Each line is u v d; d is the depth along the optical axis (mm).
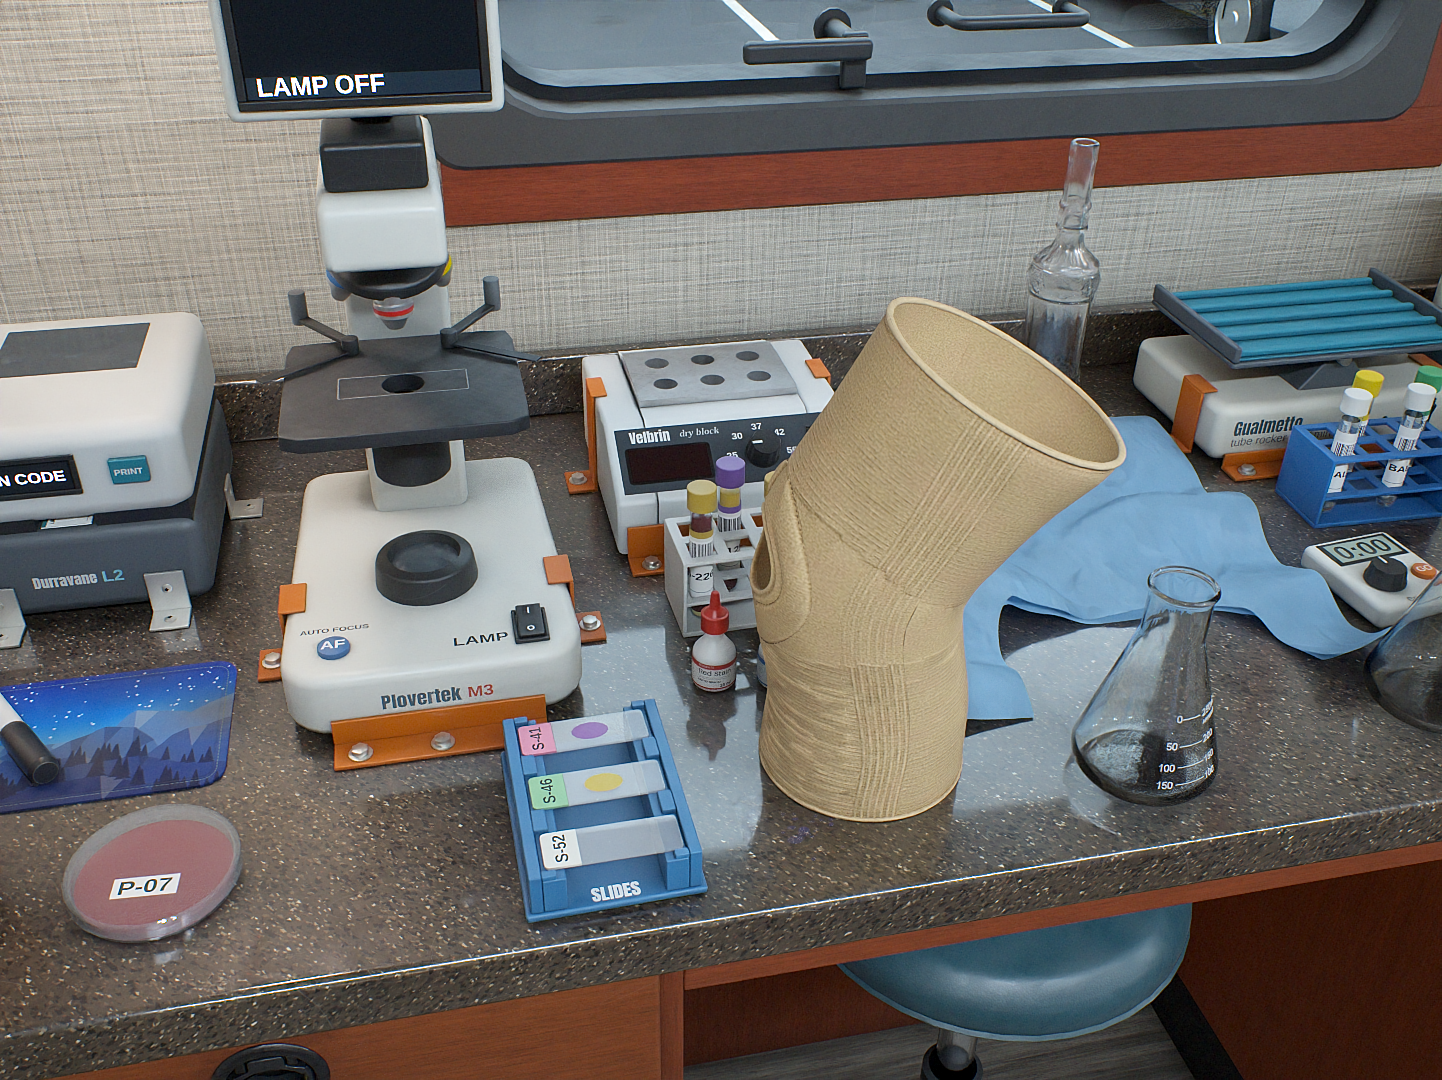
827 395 1065
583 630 939
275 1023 696
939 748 781
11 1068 672
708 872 757
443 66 725
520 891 743
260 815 789
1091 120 1185
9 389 918
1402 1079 1286
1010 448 646
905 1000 1064
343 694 820
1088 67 1199
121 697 874
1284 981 1462
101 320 1015
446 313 905
